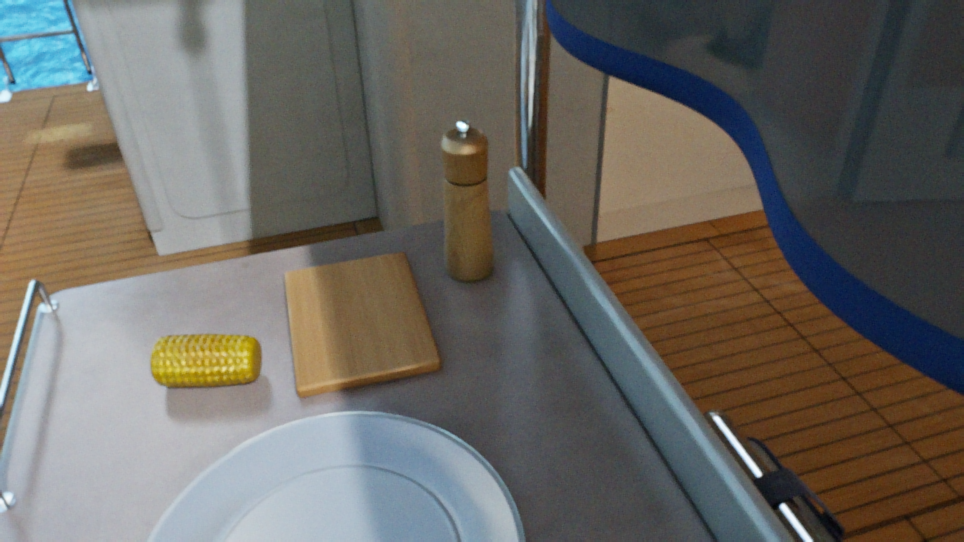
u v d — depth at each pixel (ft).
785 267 7.736
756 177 1.705
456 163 2.497
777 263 7.794
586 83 7.034
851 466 5.722
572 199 7.731
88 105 11.390
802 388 6.379
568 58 6.838
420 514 1.955
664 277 7.652
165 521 1.901
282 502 1.995
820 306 7.229
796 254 1.426
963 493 5.505
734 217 8.500
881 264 1.216
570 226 7.919
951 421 6.051
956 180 1.067
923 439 5.912
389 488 2.022
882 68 1.131
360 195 8.453
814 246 1.361
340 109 7.828
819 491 5.549
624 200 8.838
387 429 2.139
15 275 7.951
